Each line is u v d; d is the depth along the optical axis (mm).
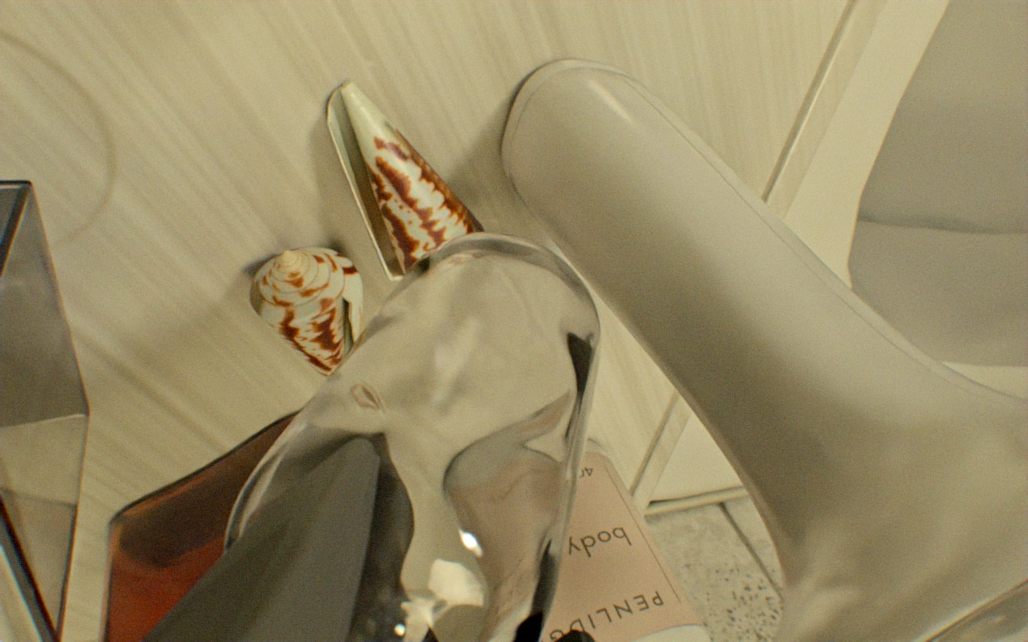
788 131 238
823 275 131
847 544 88
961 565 63
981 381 470
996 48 885
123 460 225
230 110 171
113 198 174
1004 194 772
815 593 83
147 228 181
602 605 239
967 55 874
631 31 195
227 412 228
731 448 122
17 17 144
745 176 244
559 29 187
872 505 90
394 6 169
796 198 296
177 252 188
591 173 160
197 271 194
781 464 110
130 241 182
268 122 176
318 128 181
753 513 433
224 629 52
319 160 187
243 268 198
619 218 150
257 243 195
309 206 194
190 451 233
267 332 215
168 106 165
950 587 62
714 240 134
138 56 156
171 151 172
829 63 227
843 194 305
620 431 312
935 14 262
